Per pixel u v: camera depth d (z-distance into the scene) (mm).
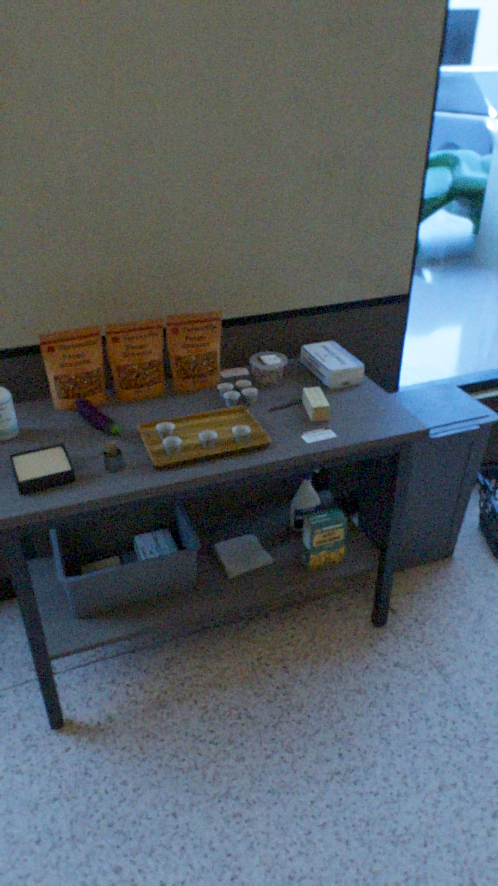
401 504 1942
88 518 1569
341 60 1849
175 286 1998
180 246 1943
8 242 1772
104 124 1715
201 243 1961
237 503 2509
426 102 1998
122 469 1622
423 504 2288
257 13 1718
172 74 1715
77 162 1736
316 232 2077
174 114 1763
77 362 1837
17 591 1600
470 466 2263
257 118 1844
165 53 1687
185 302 2035
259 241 2023
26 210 1749
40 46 1587
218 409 1891
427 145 2121
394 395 2325
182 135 1795
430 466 2195
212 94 1772
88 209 1802
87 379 1860
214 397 1957
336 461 1765
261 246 2034
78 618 1915
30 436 1765
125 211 1839
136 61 1672
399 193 2114
